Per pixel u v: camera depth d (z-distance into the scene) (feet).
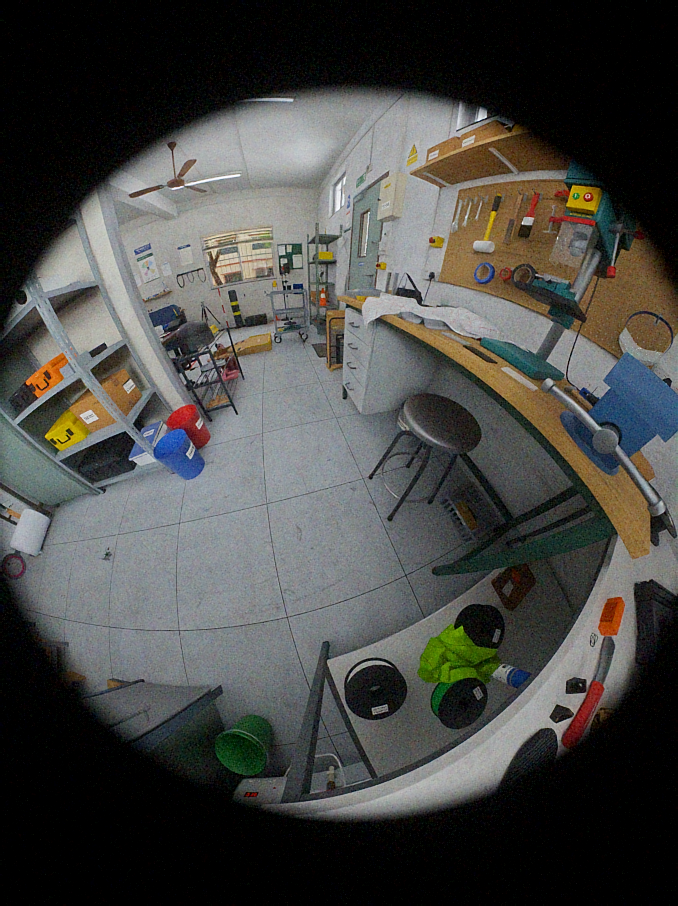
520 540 2.468
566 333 1.295
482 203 1.171
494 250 1.557
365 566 2.590
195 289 8.194
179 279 7.101
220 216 5.175
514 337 2.025
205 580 2.148
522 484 2.515
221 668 1.360
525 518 2.269
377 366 3.114
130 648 1.023
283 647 1.740
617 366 0.252
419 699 1.015
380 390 3.598
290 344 8.263
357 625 2.028
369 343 2.750
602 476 0.470
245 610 1.992
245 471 3.527
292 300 11.779
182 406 3.446
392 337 2.725
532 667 0.985
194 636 1.559
